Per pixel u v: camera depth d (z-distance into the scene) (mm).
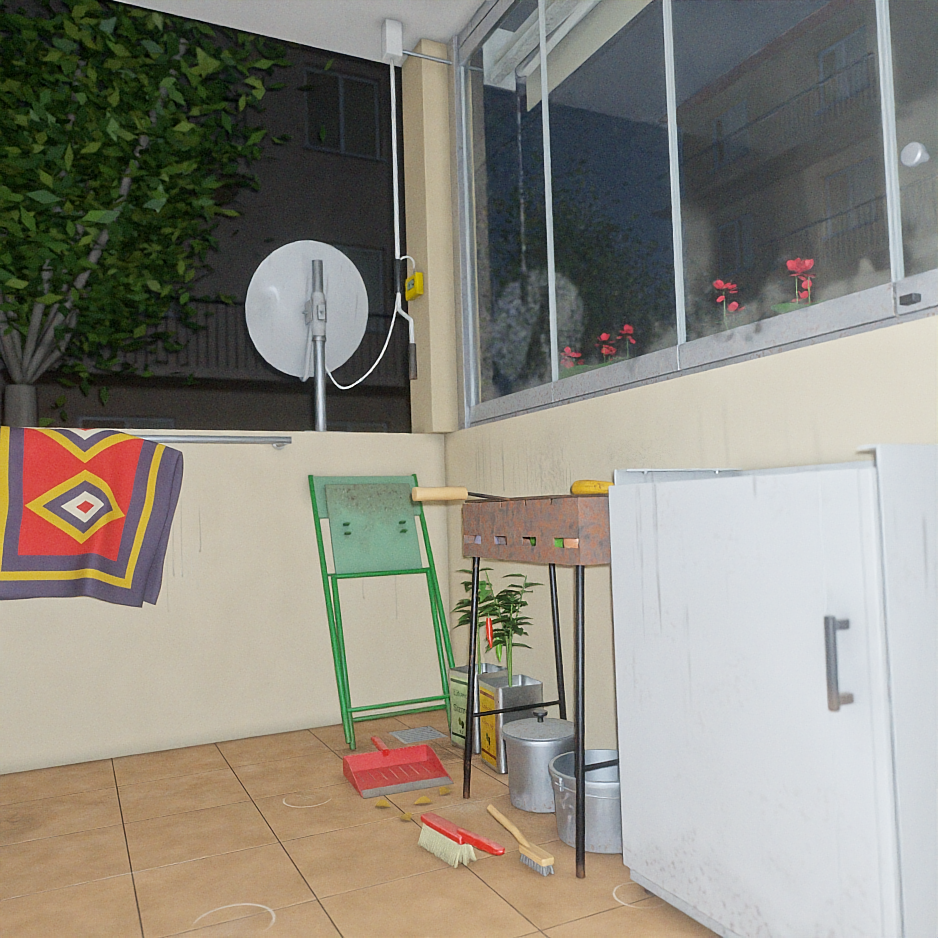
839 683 1034
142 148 4666
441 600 2719
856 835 1043
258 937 1366
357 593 2808
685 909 1360
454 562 2916
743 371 1660
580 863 1546
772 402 1592
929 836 1029
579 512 1586
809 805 1110
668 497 1366
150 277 4506
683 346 1877
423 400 2957
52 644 2385
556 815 1749
